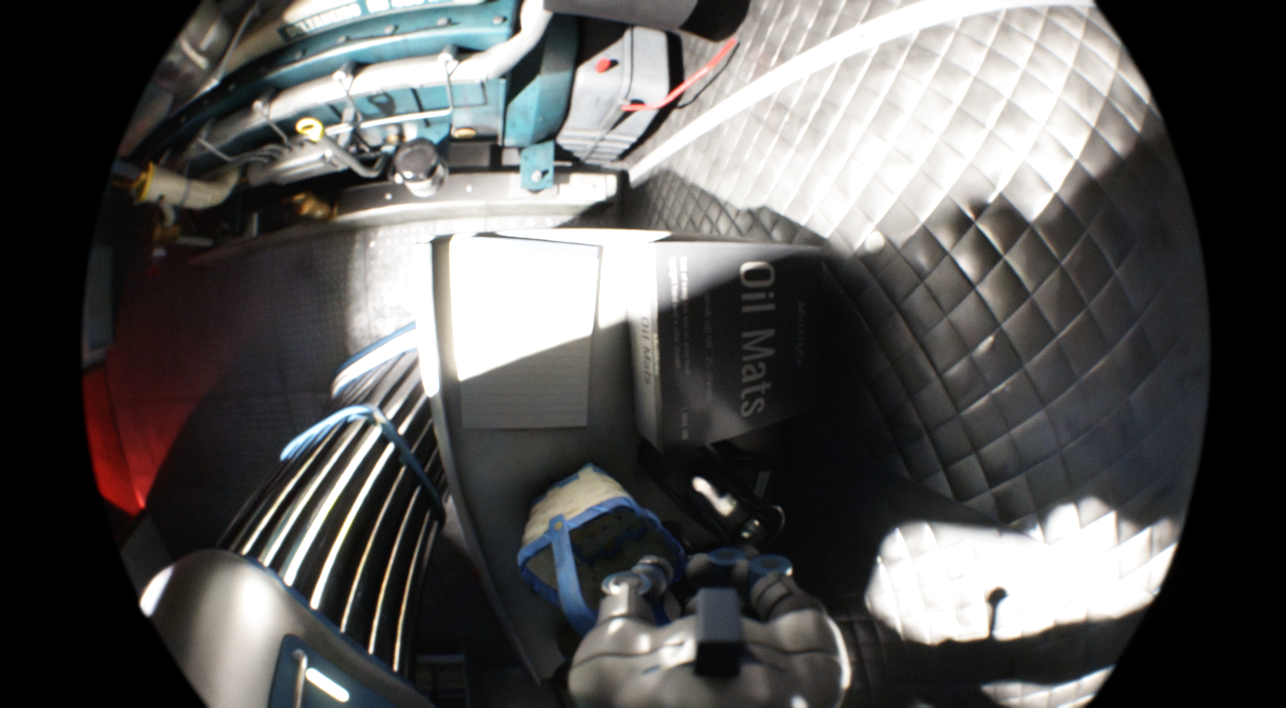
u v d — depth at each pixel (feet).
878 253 1.231
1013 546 0.615
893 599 1.098
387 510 1.273
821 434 1.630
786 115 1.551
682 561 1.217
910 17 0.682
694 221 2.602
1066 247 0.473
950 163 0.829
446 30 0.986
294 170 1.323
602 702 0.245
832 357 1.545
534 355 1.229
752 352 1.267
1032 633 0.362
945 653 0.723
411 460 1.715
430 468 1.936
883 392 1.278
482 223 3.482
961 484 0.899
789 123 1.547
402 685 0.563
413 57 1.086
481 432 1.221
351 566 0.874
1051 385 0.576
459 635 4.137
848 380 1.460
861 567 1.319
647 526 1.447
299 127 0.857
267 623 0.260
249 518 0.598
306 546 0.661
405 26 0.883
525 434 1.291
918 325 1.100
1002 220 0.694
